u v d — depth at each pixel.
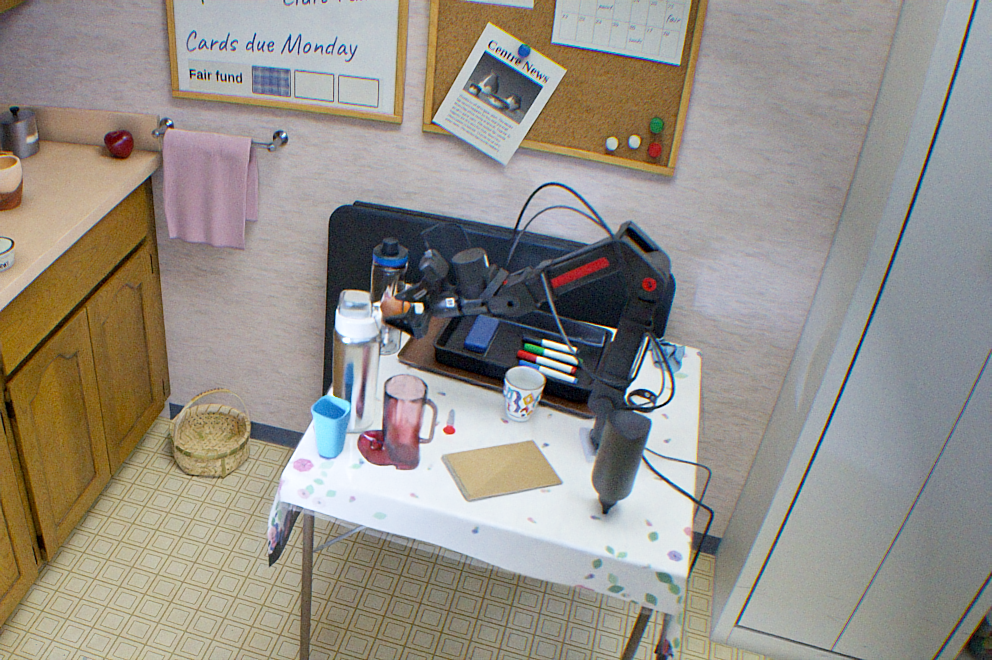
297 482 1.788
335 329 1.729
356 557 2.648
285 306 2.656
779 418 2.122
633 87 1.861
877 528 1.940
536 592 2.523
